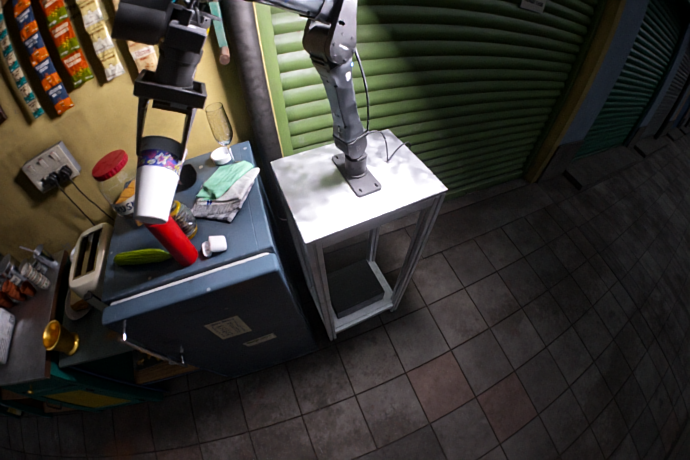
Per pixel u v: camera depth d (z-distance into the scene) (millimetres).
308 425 1160
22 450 666
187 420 1124
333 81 465
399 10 848
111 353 640
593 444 947
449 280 1645
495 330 1437
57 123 535
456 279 1649
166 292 545
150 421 1091
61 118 533
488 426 1120
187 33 202
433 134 1465
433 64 1089
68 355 601
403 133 1370
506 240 1829
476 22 963
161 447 1013
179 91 285
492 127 1592
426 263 1721
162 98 279
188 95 295
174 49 253
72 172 646
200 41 215
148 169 315
